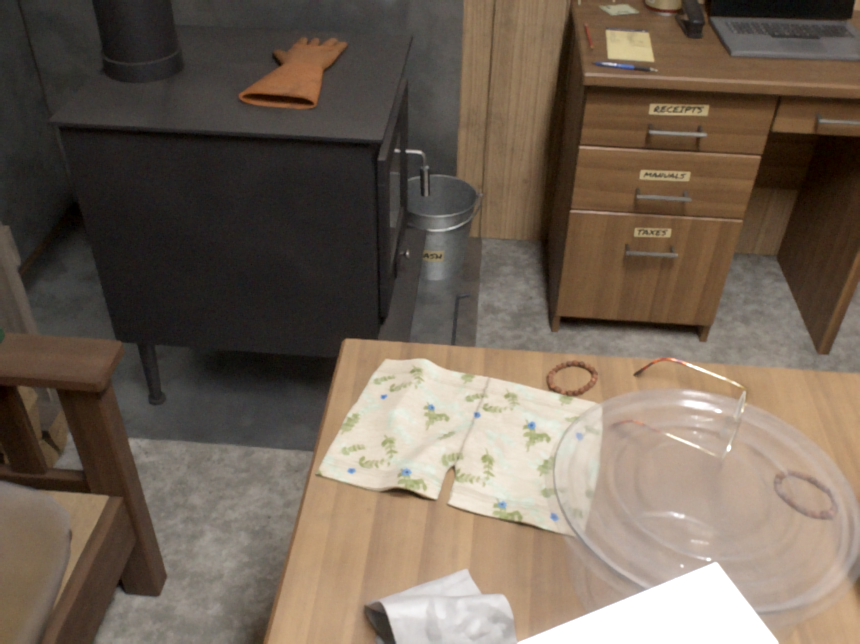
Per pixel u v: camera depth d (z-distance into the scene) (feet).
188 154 5.296
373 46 6.278
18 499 4.327
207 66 5.918
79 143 5.315
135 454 6.349
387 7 7.336
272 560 5.624
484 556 2.733
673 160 6.394
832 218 7.286
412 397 3.243
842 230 7.068
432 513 2.868
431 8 7.308
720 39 6.441
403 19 7.388
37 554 4.116
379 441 3.098
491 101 7.873
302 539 2.774
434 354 3.526
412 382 3.305
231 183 5.398
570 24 7.376
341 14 7.408
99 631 5.195
